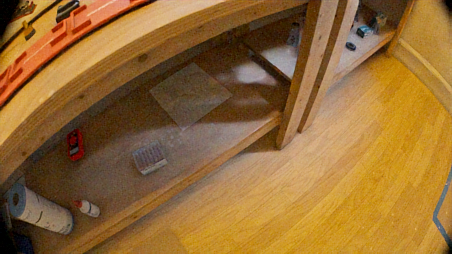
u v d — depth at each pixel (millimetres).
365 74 1367
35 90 191
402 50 1389
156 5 258
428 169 970
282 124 930
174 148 796
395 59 1482
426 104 1231
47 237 586
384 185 958
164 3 259
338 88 1295
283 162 1059
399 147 1064
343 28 597
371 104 1228
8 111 178
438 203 844
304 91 750
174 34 246
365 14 1336
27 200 415
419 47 1222
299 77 674
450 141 1053
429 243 733
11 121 169
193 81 960
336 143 1099
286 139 1024
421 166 986
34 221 438
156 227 907
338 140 1108
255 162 1064
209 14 255
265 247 856
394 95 1270
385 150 1061
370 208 905
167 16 238
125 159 776
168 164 764
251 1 277
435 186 905
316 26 498
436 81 1203
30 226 833
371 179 982
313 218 910
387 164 1017
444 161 980
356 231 855
